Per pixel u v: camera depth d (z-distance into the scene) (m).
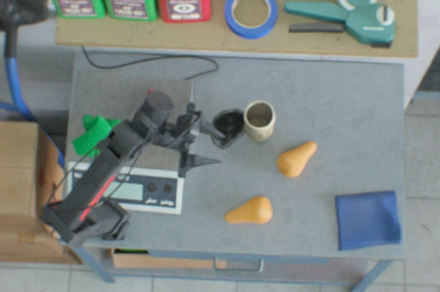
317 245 2.504
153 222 2.527
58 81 2.917
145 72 2.633
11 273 3.352
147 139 2.070
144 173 2.482
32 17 2.261
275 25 2.117
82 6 2.054
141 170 2.483
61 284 3.340
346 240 2.500
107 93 2.517
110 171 2.048
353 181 2.546
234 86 2.619
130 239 2.516
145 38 2.114
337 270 3.137
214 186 2.549
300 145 2.574
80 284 3.339
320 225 2.518
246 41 2.108
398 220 2.502
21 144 2.542
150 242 2.513
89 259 2.833
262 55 2.626
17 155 2.535
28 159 2.532
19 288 3.339
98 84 2.523
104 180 2.053
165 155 2.471
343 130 2.582
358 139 2.575
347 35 2.108
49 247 2.881
